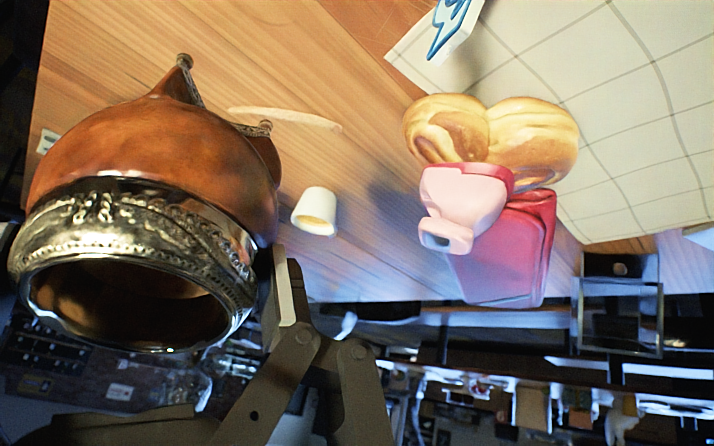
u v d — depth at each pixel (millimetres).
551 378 1931
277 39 304
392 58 295
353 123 381
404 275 797
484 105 306
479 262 562
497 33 257
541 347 4662
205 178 114
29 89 1798
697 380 3524
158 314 149
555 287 672
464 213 310
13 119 2124
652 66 252
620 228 447
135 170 105
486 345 5313
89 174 104
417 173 438
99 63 378
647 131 304
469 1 185
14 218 2394
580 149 341
